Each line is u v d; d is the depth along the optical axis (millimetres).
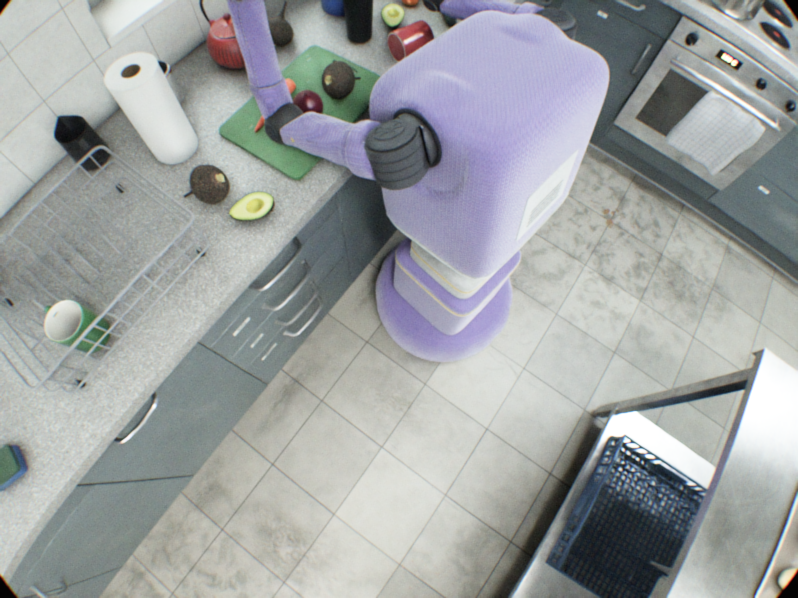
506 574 1448
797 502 727
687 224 2027
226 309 863
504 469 1584
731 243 2001
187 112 1004
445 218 876
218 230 887
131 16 895
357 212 1275
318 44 1105
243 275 852
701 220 2041
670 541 1317
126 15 897
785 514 720
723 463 770
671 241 1985
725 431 1658
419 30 1028
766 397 810
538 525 1514
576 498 1370
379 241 1647
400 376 1697
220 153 961
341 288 1584
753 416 795
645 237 1985
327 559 1447
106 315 788
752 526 714
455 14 966
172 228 859
